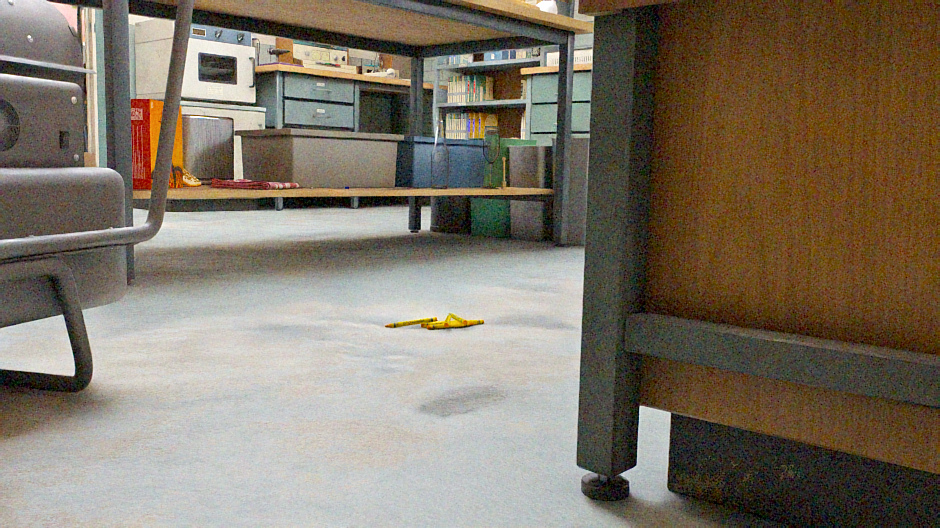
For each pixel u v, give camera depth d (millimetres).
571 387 1099
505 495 730
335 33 3216
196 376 1110
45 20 1054
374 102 6323
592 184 704
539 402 1025
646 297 728
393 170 2754
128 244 1039
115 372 1120
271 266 2319
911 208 585
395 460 810
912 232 586
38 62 1003
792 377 609
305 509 690
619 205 688
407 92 5779
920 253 583
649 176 707
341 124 5373
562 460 821
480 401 1023
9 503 688
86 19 4749
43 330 1383
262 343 1323
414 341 1366
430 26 3017
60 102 983
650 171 708
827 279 626
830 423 632
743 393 676
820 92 620
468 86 5695
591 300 713
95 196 1002
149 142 2025
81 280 987
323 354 1256
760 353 624
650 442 883
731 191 670
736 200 668
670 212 707
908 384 558
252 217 4402
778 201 646
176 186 2203
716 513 702
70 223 965
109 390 1032
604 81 689
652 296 724
